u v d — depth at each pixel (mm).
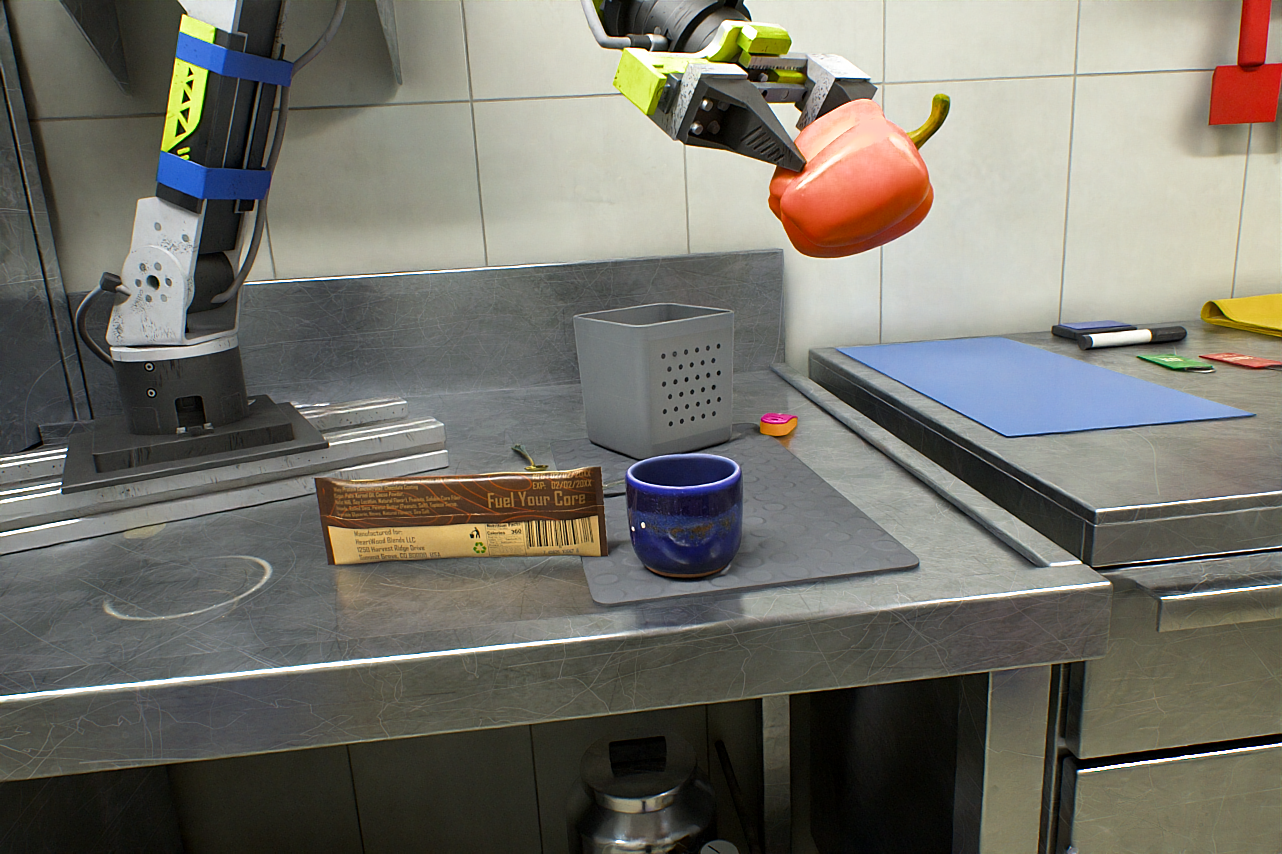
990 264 1178
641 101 489
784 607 489
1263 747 637
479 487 572
